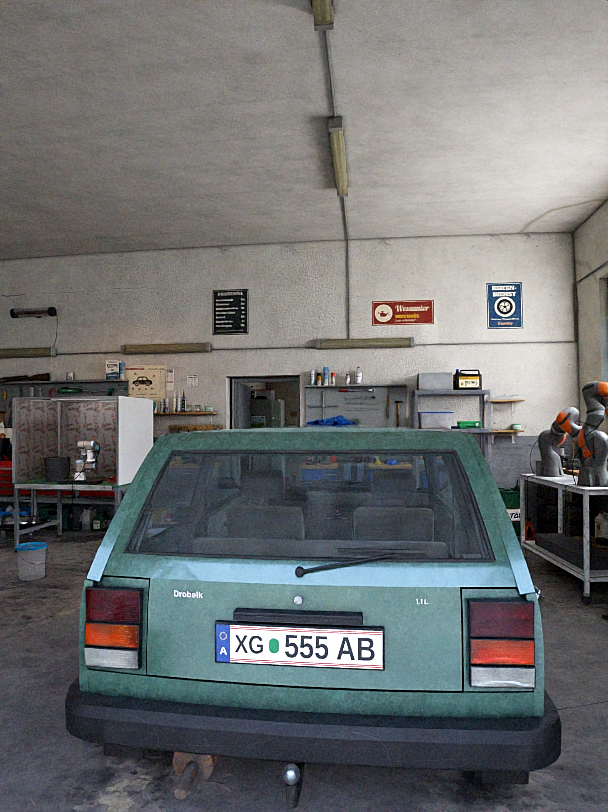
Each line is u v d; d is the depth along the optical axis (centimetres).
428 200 553.5
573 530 569.6
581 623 343.3
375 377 664.8
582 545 435.0
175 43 316.3
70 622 352.6
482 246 653.8
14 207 556.0
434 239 661.6
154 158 459.9
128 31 304.6
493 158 462.7
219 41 315.5
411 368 659.7
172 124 407.0
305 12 292.6
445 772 196.3
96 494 656.8
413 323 661.0
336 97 374.8
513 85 358.1
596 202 552.7
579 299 629.0
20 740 215.2
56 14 288.2
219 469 680.2
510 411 643.8
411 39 314.6
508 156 458.7
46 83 350.5
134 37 309.9
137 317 705.4
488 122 405.5
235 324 688.3
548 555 444.6
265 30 306.7
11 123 397.1
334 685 153.8
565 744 211.0
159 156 456.6
